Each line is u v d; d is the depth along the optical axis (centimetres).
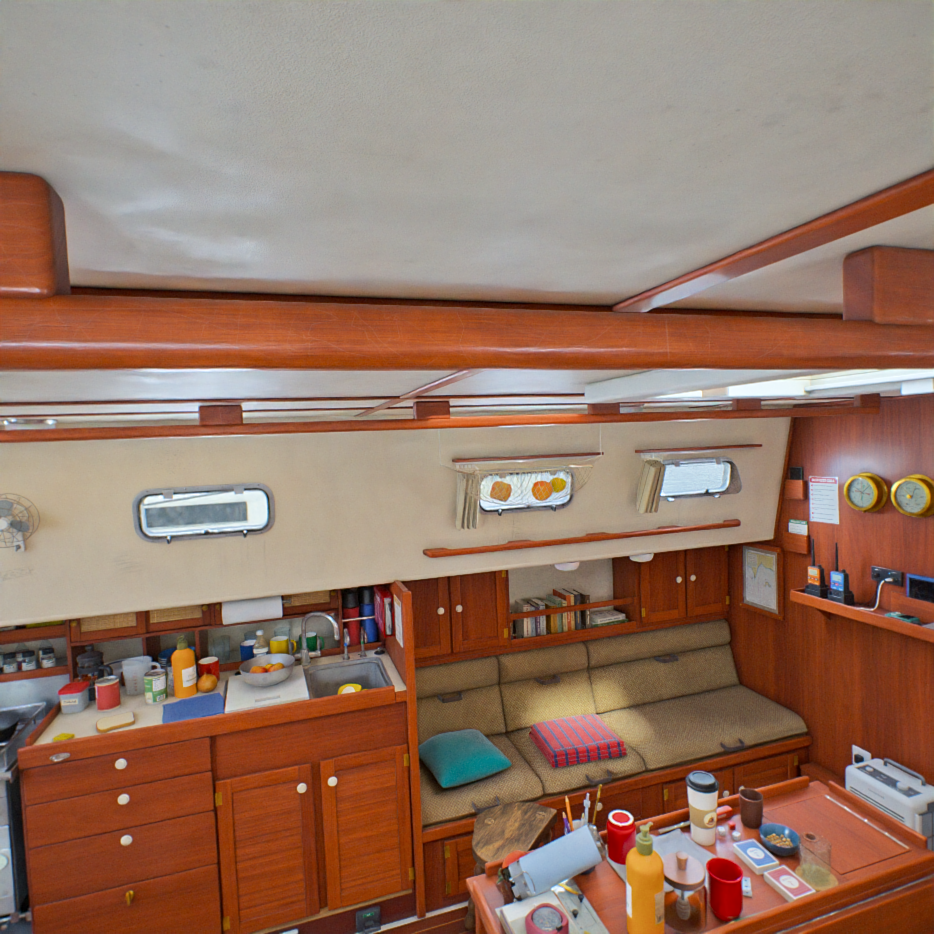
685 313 52.7
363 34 15.9
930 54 17.7
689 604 326.5
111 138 20.6
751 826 162.5
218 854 206.6
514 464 247.0
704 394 101.2
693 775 160.3
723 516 288.6
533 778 248.5
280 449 216.1
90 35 15.5
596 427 255.1
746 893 139.6
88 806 192.2
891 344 36.3
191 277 37.4
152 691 220.6
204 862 203.7
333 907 217.9
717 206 29.1
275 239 31.2
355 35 15.9
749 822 162.7
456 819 234.6
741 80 18.7
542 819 215.2
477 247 33.8
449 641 284.2
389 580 241.1
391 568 240.4
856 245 36.3
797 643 292.3
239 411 144.1
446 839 232.5
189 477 208.6
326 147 21.8
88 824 192.4
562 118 20.5
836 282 45.5
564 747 259.0
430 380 105.9
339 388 113.9
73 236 29.6
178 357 24.4
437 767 242.2
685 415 184.0
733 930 127.3
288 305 25.7
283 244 32.0
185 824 201.4
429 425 158.9
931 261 37.2
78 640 234.1
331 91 18.4
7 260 22.3
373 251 33.8
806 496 282.5
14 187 22.3
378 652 264.7
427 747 254.4
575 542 259.1
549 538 260.6
